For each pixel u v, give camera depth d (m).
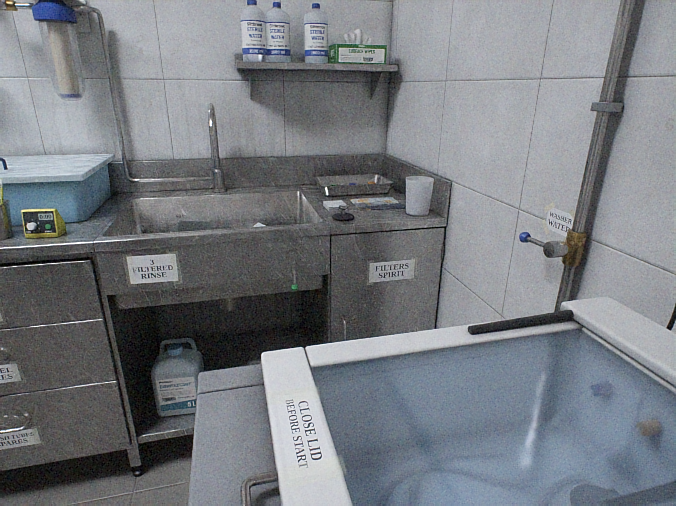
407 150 1.698
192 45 1.602
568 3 0.865
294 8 1.642
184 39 1.589
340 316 1.455
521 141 1.037
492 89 1.132
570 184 0.899
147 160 1.702
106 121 1.620
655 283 0.733
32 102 1.542
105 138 1.639
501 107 1.101
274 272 1.339
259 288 1.379
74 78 1.452
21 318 1.203
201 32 1.594
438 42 1.389
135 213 1.624
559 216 0.932
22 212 1.173
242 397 0.561
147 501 1.417
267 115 1.754
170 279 1.264
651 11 0.702
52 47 1.405
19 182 1.230
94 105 1.592
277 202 1.749
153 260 1.233
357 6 1.693
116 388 1.349
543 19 0.935
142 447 1.628
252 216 1.743
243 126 1.746
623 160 0.774
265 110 1.745
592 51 0.819
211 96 1.678
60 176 1.250
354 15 1.702
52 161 1.450
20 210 1.277
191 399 1.529
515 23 1.024
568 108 0.887
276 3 1.544
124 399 1.387
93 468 1.537
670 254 0.704
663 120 0.697
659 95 0.700
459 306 1.396
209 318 2.005
